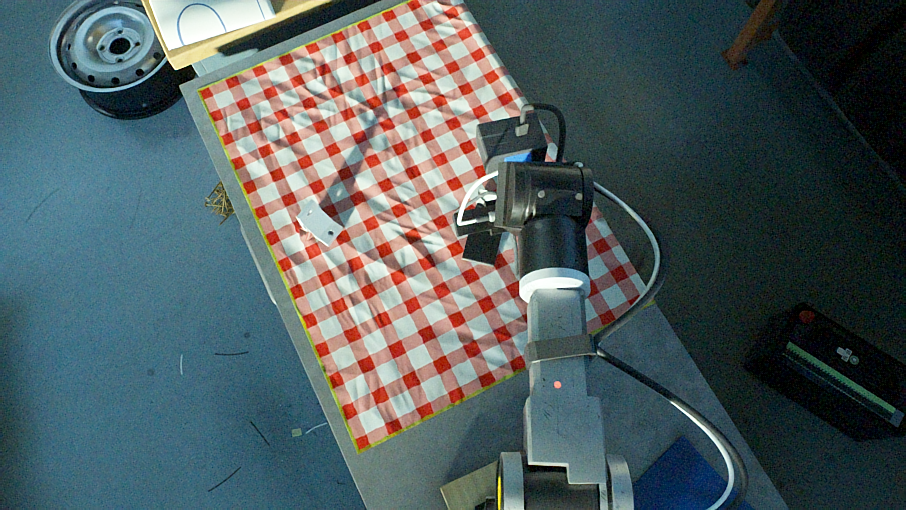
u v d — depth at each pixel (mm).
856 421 1674
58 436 1779
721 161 2042
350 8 1219
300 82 1095
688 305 1890
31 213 1996
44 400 1811
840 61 1725
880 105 1667
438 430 908
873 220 1974
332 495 1725
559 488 460
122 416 1796
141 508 1718
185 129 2090
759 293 1901
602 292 972
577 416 474
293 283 979
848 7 1640
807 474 1737
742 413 1789
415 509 875
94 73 1982
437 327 956
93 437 1778
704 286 1909
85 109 2116
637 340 949
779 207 1990
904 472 1738
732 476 558
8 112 2113
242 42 1158
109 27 2063
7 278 1928
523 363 938
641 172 2031
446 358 941
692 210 1988
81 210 1999
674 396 508
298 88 1091
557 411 476
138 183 2028
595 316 960
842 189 2008
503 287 975
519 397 923
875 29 1613
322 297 972
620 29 2208
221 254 1949
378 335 952
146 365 1841
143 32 2032
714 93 2123
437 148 1053
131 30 2069
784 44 2055
